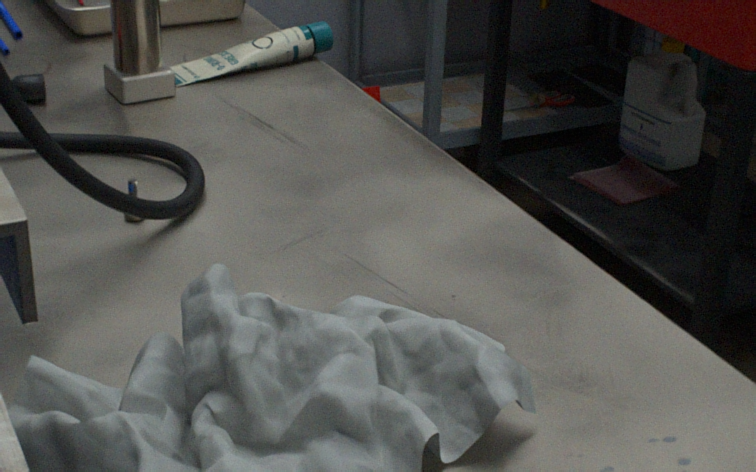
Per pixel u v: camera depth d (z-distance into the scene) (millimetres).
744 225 2471
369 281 717
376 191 829
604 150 2804
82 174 710
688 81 2632
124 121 931
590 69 3219
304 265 733
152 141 863
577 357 648
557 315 687
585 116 2878
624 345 660
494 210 807
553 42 3298
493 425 592
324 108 965
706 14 1989
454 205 812
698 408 609
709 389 624
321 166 864
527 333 669
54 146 697
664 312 2505
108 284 706
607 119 2911
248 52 1035
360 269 730
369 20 3031
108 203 727
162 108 957
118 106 959
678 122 2649
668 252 2358
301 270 727
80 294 695
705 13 1991
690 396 618
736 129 1976
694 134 2688
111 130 914
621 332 672
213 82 1012
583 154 2780
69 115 939
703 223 2475
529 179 2649
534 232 779
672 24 2070
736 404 613
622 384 626
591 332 671
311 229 775
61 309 680
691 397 617
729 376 635
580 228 2464
